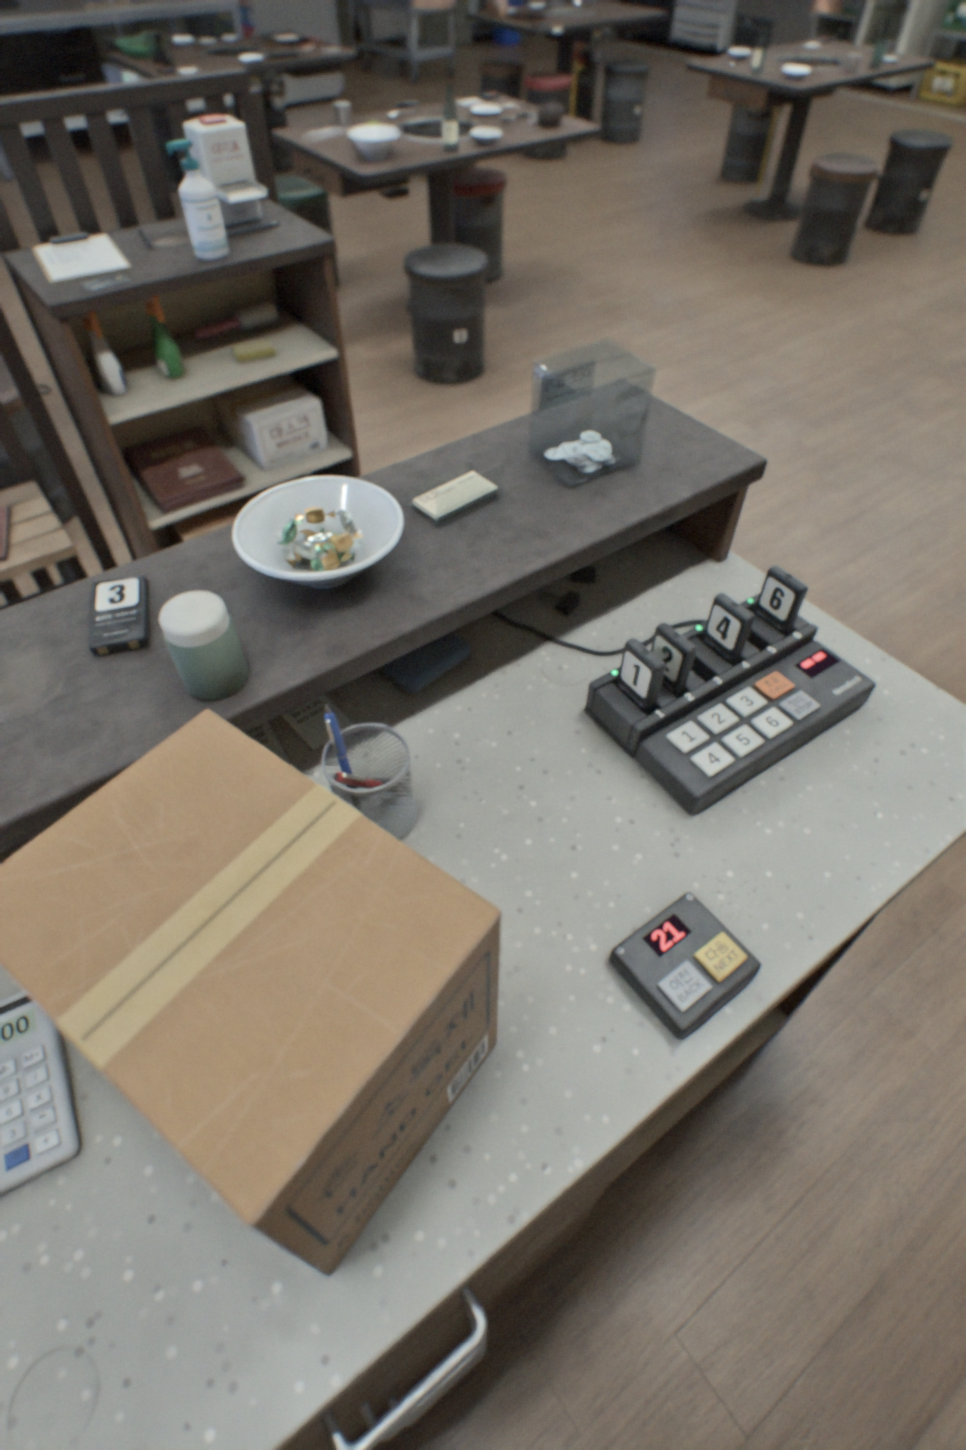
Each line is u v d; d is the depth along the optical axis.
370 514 0.816
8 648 0.731
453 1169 0.580
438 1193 0.569
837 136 5.971
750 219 4.697
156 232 1.771
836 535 2.598
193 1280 0.535
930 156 4.224
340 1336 0.515
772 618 0.900
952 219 4.707
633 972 0.656
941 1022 1.538
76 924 0.451
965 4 6.276
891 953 1.632
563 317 3.749
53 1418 0.488
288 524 0.773
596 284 4.021
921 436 3.023
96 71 6.233
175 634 0.629
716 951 0.662
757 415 3.127
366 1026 0.413
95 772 0.636
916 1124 1.417
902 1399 1.168
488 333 3.628
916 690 0.903
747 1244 1.296
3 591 2.157
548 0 9.545
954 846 1.804
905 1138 1.402
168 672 0.711
